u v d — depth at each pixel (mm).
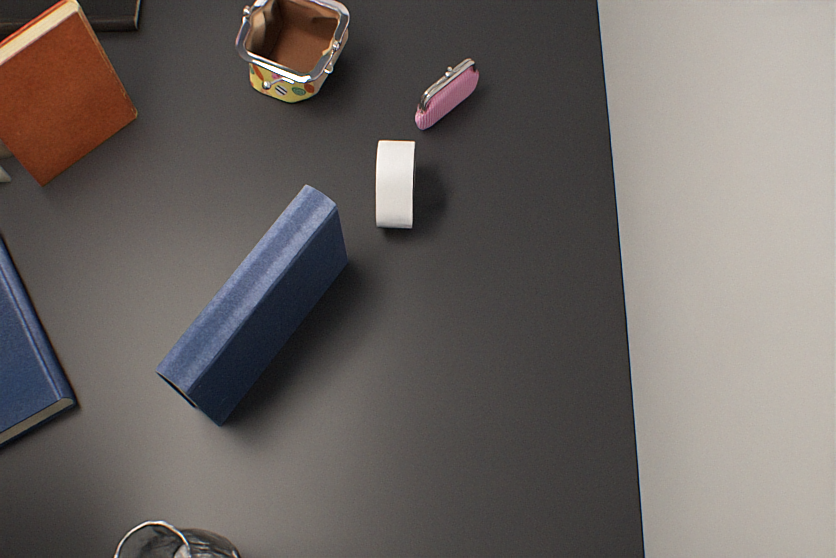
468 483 994
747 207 659
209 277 1071
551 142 1127
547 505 986
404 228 1090
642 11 956
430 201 1101
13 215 1097
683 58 811
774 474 609
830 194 522
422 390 1027
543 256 1078
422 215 1095
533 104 1144
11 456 1003
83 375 1033
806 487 557
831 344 523
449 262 1076
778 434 603
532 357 1039
